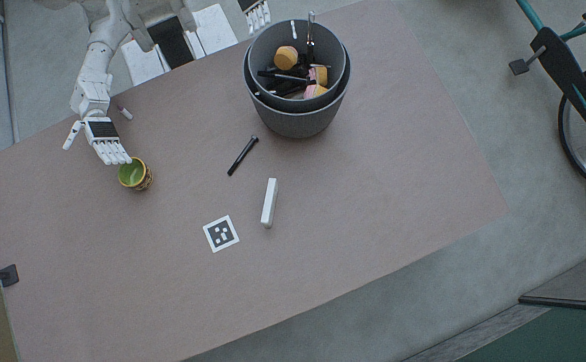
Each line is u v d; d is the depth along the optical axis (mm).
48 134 1143
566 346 1027
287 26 908
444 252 1738
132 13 1048
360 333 1665
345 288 1030
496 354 1225
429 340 1651
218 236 1065
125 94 1168
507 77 1938
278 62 959
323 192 1089
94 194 1096
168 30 1203
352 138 1123
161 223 1075
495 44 1985
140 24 1116
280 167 1106
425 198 1081
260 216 1076
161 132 1136
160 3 1067
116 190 1098
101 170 1113
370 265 1042
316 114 885
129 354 994
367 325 1673
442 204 1076
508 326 1429
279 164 1108
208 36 1579
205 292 1032
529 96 1912
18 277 1041
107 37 1020
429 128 1128
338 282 1034
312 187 1092
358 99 1150
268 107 874
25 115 1929
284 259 1049
